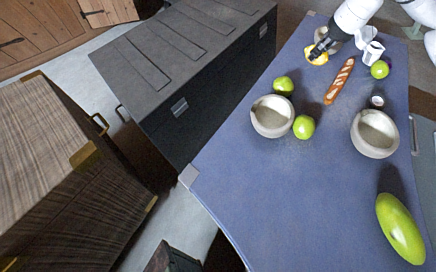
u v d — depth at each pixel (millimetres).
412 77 1388
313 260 344
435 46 453
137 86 692
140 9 2198
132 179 596
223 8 1174
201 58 840
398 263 350
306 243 356
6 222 395
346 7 448
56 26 1489
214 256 693
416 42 1727
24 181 434
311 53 520
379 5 403
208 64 822
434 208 610
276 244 355
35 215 413
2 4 1258
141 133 1049
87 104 1186
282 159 483
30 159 464
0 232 387
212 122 969
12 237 399
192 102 791
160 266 399
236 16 1107
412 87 1311
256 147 512
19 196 418
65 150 469
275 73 753
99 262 589
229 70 975
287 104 564
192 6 1193
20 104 580
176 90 697
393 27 1940
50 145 481
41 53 1461
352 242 360
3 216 401
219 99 968
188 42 916
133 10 1823
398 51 822
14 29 1324
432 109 1157
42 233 436
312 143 519
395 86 667
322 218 381
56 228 455
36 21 1389
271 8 1177
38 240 436
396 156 473
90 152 460
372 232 370
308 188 422
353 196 409
